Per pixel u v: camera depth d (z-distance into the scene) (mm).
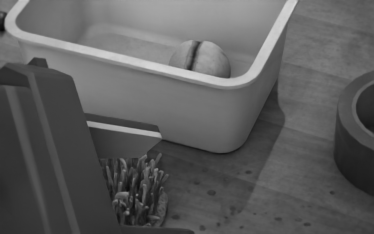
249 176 850
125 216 774
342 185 840
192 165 860
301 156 865
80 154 468
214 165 859
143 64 813
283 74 939
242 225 812
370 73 864
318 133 884
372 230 806
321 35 978
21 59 963
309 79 934
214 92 811
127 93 850
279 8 907
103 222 456
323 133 884
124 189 799
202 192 838
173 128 861
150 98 844
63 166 458
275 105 910
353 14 1000
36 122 465
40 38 839
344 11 1003
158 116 857
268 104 911
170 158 866
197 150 872
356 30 982
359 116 866
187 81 813
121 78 840
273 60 879
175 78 806
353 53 958
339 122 829
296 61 952
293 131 886
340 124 827
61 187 453
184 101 831
